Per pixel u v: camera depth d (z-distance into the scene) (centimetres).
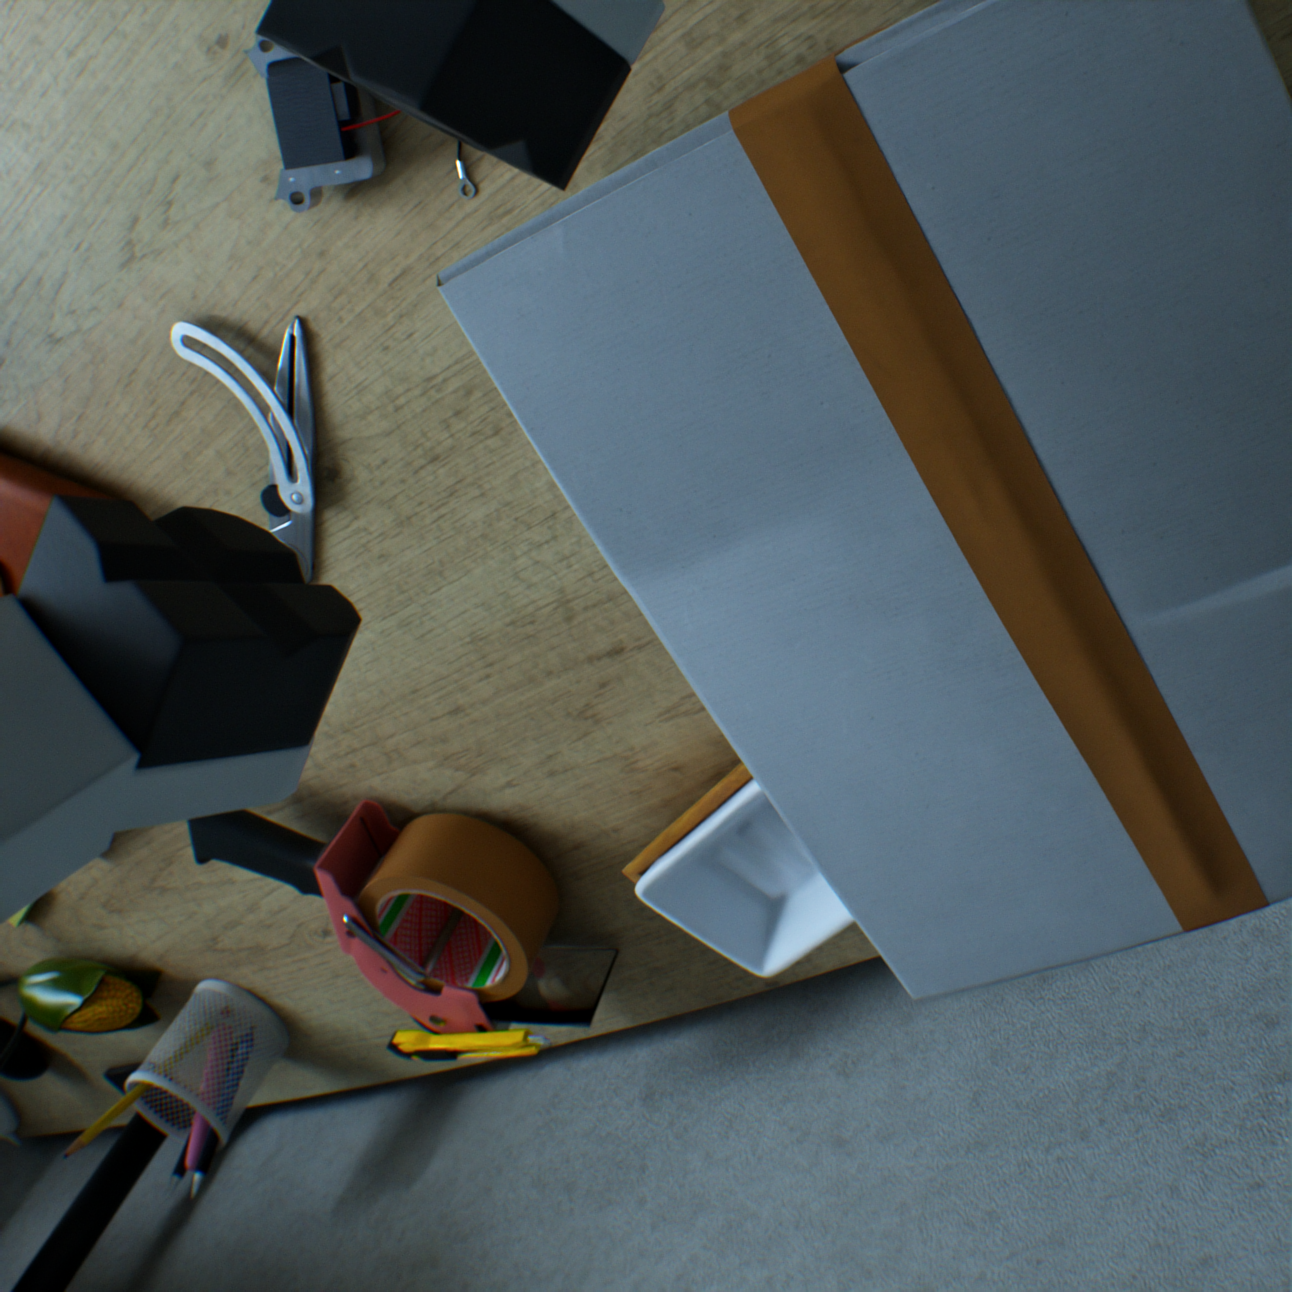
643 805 54.3
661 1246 47.6
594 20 6.6
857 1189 45.6
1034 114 26.0
